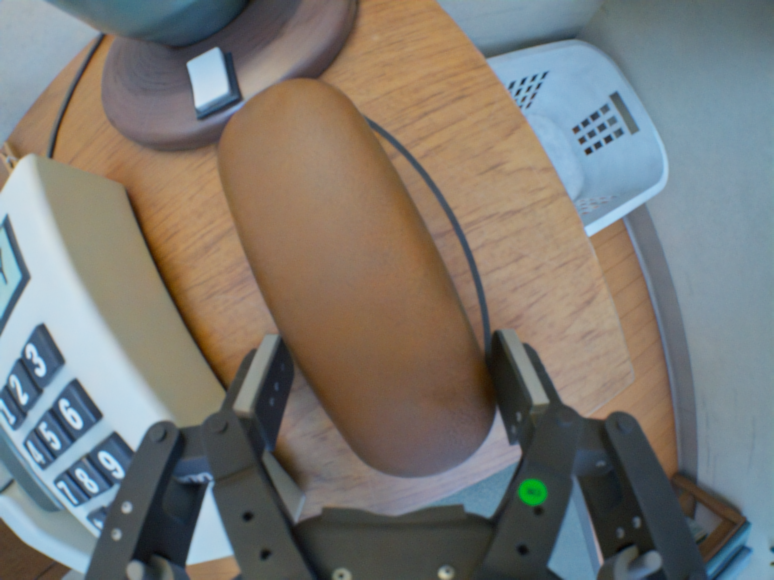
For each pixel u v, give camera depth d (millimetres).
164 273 133
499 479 781
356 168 91
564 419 70
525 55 495
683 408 743
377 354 92
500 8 407
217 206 132
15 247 65
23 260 67
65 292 72
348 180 90
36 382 74
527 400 80
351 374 94
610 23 448
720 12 201
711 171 419
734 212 397
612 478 70
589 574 796
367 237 90
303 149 90
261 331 133
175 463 64
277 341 105
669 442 788
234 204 97
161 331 108
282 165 91
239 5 100
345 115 93
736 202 383
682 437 766
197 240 132
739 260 422
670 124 469
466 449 96
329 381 96
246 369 99
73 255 77
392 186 94
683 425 754
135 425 83
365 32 130
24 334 72
